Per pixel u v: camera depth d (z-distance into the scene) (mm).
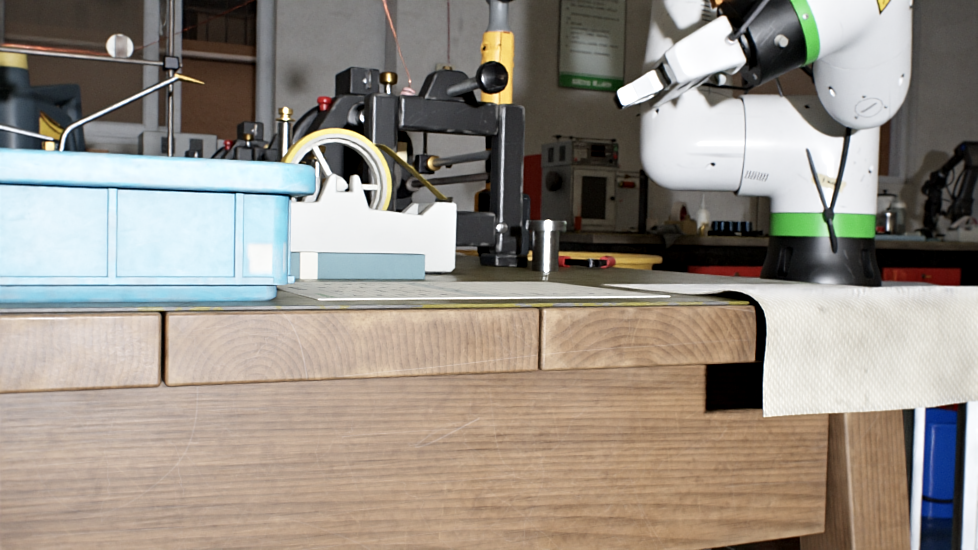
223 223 448
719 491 640
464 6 4299
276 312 433
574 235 3429
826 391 552
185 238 441
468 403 563
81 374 400
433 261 786
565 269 973
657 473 620
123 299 437
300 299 480
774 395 535
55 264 420
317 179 797
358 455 537
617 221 4862
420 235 781
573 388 591
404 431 547
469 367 472
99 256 427
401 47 4188
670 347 520
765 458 655
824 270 1241
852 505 666
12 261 413
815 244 1250
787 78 7396
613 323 505
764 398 531
